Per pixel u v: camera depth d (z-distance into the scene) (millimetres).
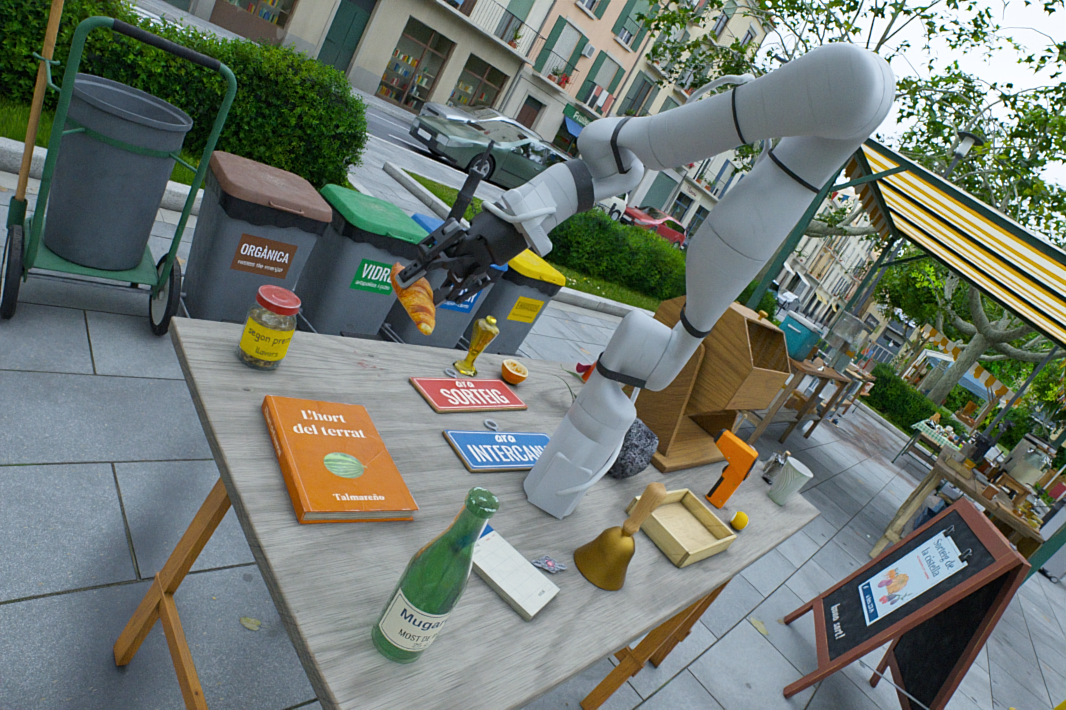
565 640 646
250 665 1148
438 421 947
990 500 3271
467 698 512
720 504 1200
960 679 1686
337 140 4077
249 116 3583
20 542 1096
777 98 538
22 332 1608
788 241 4058
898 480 6763
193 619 1168
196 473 1536
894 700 2261
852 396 11448
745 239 628
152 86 3192
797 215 619
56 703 899
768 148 640
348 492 656
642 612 762
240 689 1091
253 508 584
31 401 1416
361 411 819
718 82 607
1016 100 10618
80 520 1215
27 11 2610
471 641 578
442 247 697
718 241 648
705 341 1255
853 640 1907
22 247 1521
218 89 3364
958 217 3784
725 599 2362
